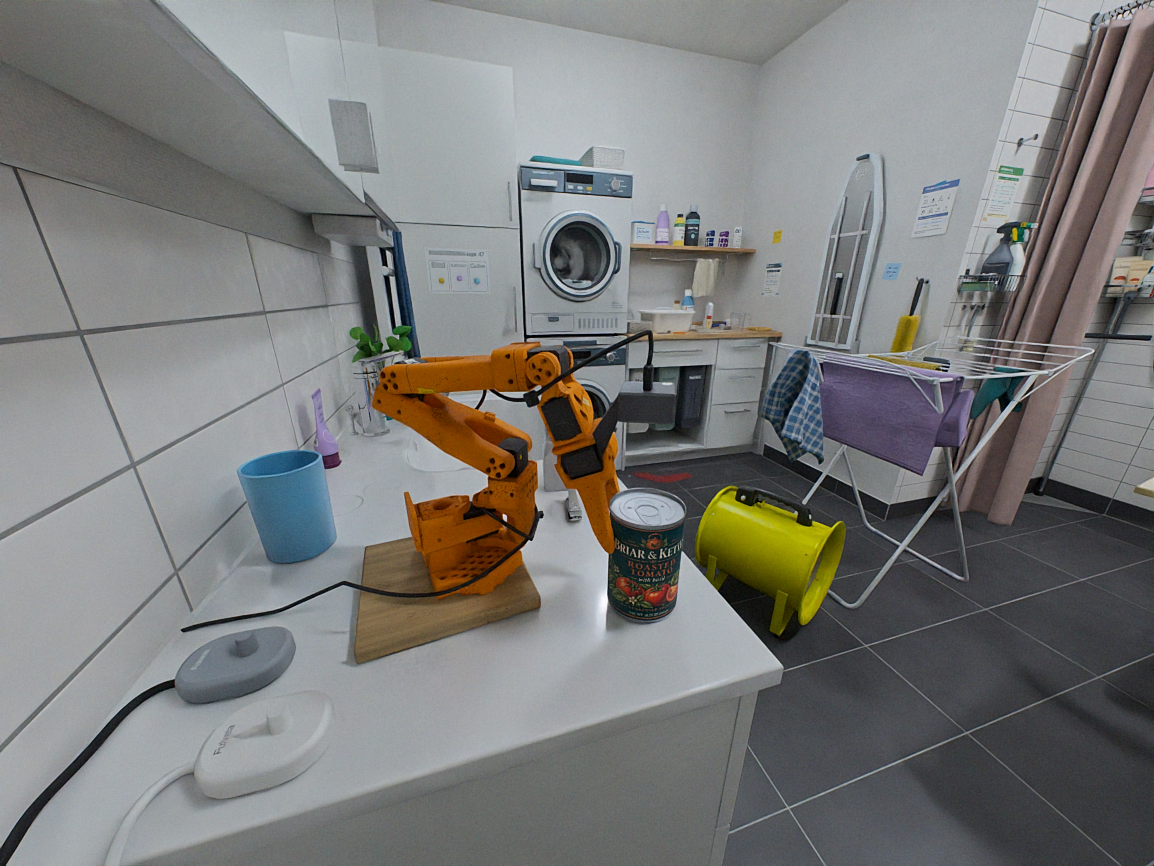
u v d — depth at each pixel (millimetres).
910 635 1433
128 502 307
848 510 2261
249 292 518
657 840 359
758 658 327
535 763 279
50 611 245
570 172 2043
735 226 3001
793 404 1469
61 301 270
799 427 1458
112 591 287
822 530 1354
